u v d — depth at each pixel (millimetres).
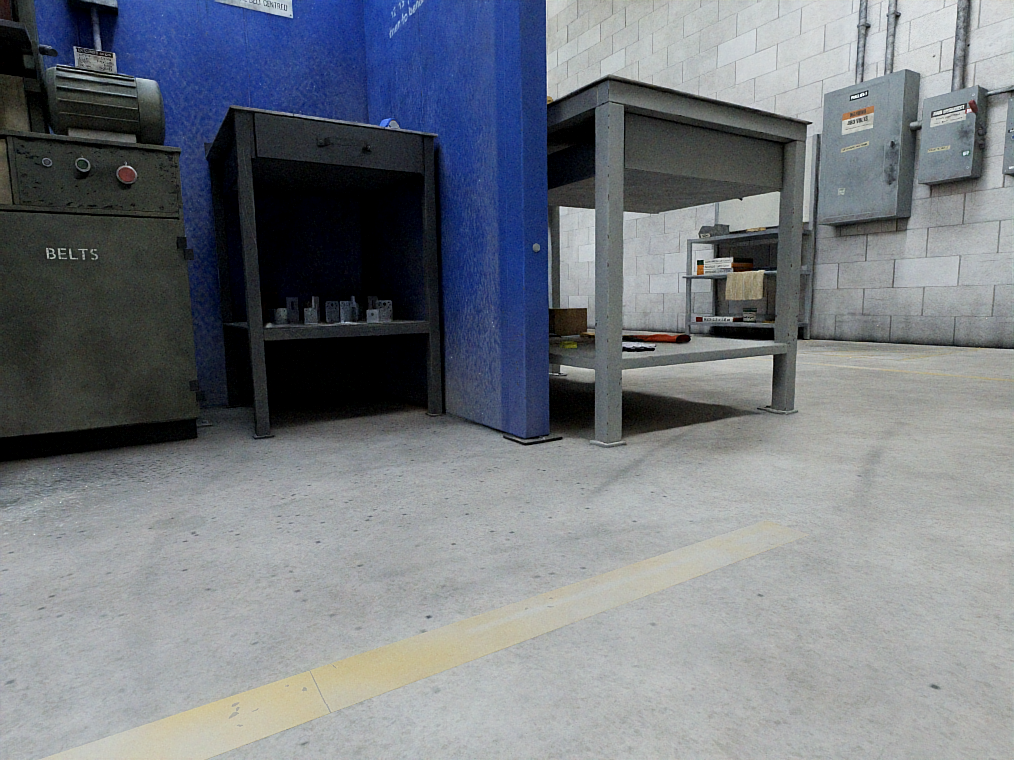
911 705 538
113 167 1486
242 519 1034
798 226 1805
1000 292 3809
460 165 1748
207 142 2085
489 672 597
